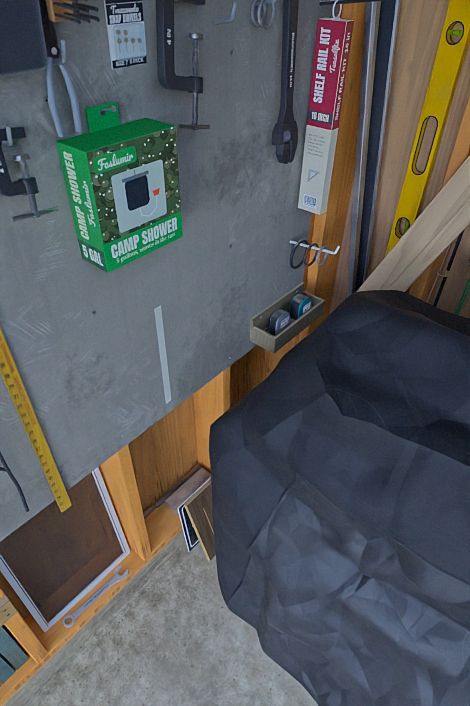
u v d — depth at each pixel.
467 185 1.072
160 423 1.555
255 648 1.529
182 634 1.558
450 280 1.405
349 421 0.851
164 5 0.713
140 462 1.567
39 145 0.694
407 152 1.303
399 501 0.843
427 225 1.170
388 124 1.300
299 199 1.292
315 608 1.158
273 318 1.409
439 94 1.153
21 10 0.552
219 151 0.987
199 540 1.702
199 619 1.594
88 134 0.734
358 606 1.060
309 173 1.231
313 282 1.578
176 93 0.839
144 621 1.587
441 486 0.791
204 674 1.473
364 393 0.870
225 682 1.458
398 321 0.898
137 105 0.790
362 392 0.873
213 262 1.139
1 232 0.708
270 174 1.158
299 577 1.155
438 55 1.115
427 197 1.328
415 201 1.320
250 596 1.511
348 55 1.049
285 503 1.115
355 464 0.906
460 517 0.801
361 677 1.154
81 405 1.008
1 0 0.533
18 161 0.661
